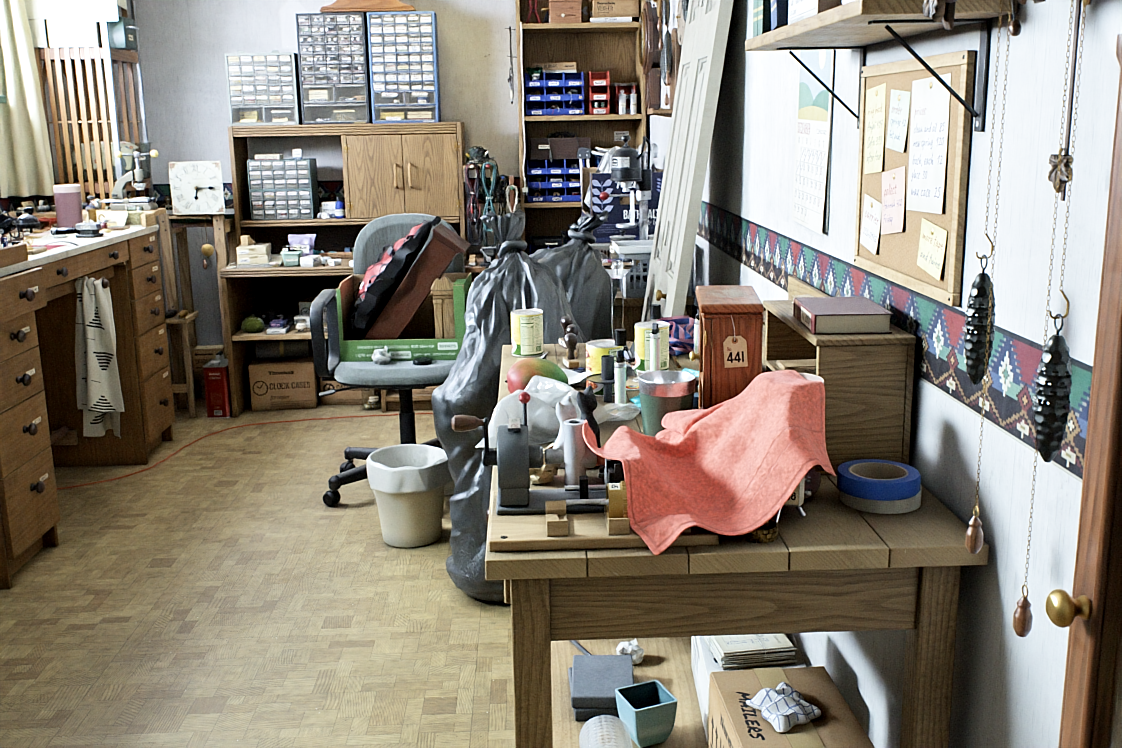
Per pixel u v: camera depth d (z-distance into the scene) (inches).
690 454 63.31
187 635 114.05
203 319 220.19
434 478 134.11
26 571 131.39
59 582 128.02
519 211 122.78
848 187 80.16
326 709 99.09
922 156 63.89
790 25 65.25
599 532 57.22
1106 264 27.64
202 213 196.88
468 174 201.36
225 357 204.22
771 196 105.06
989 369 56.50
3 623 117.60
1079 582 29.40
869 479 60.62
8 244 149.86
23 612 120.20
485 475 116.59
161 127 211.81
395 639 112.33
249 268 194.31
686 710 83.44
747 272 117.28
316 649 110.49
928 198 62.91
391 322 152.87
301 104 201.35
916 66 64.28
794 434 58.00
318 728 95.98
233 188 203.24
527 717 58.99
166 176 213.85
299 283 218.19
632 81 211.45
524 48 209.43
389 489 133.05
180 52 208.94
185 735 95.26
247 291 208.54
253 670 106.44
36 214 175.43
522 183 203.52
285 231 215.56
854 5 52.74
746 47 78.03
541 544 56.45
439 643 111.29
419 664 107.04
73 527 145.68
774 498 57.29
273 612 119.08
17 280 125.01
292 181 204.31
